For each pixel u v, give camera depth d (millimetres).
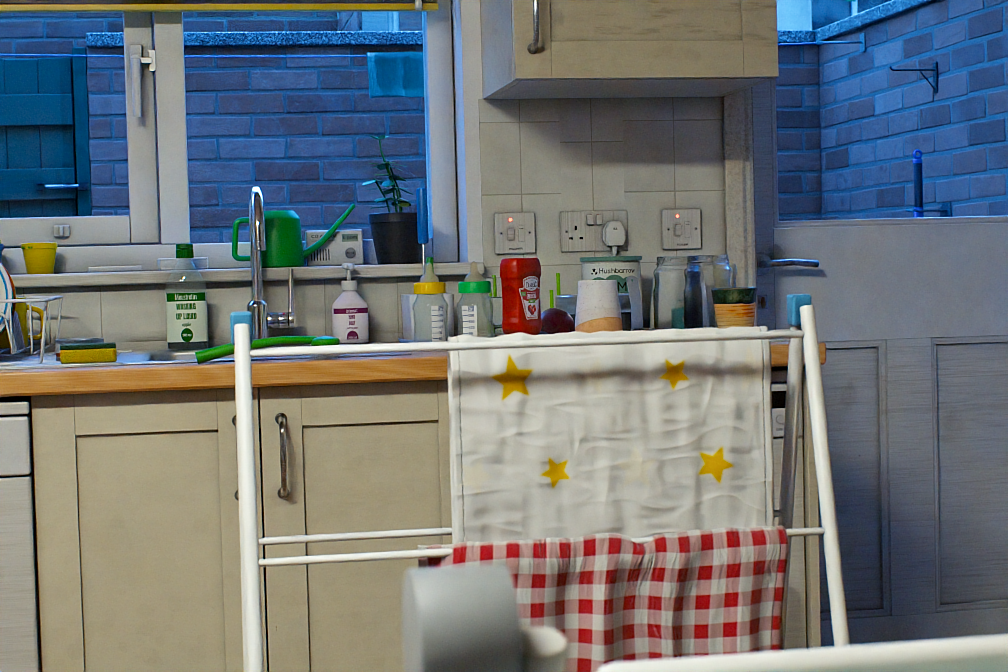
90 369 2840
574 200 3600
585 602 1740
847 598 3947
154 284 3454
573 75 3228
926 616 3962
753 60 3288
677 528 1837
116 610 2904
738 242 3650
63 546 2877
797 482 3119
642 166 3623
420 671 742
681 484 1839
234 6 3511
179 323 3380
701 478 1843
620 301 3279
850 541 3943
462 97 3565
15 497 2838
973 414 3986
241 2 3520
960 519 3989
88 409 2877
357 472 2968
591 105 3599
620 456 1826
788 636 3126
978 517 3997
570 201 3598
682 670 888
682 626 1756
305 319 3509
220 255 3588
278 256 3469
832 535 1781
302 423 2941
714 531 1764
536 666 770
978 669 914
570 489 1816
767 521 1856
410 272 3513
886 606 3952
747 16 3283
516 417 1802
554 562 1725
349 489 2967
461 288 3079
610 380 1817
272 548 2939
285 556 2943
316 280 3511
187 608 2925
